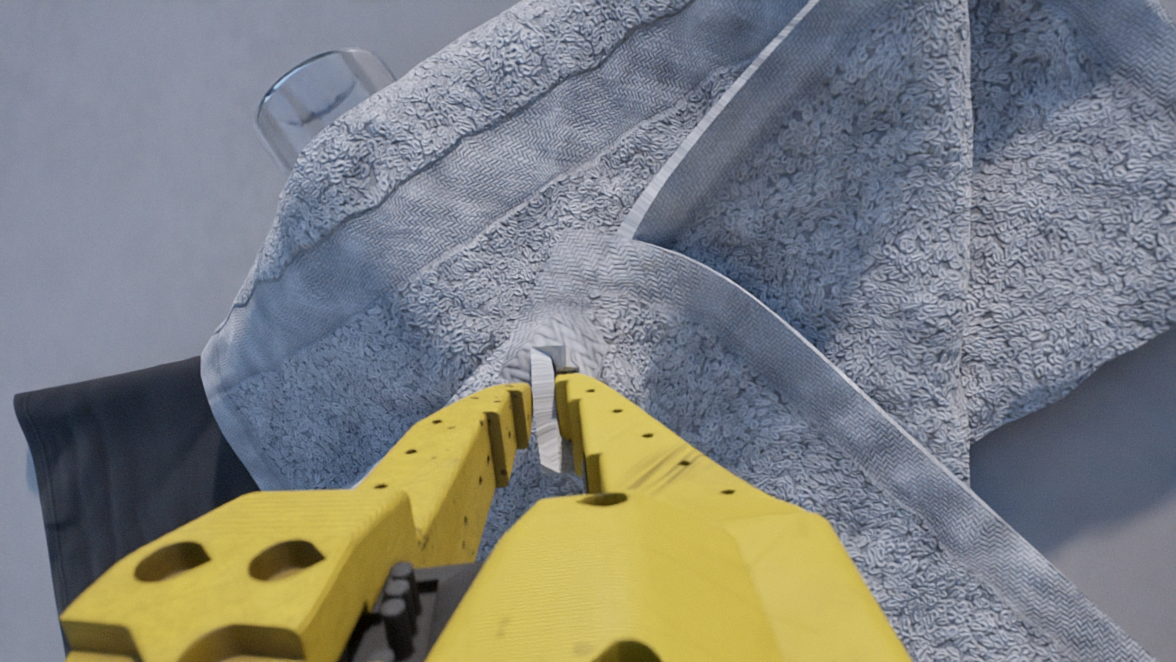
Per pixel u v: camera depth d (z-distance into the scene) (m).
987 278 0.167
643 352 0.152
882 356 0.161
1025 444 0.174
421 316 0.177
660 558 0.063
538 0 0.177
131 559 0.065
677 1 0.177
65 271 0.267
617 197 0.185
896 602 0.163
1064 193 0.162
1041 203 0.163
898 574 0.162
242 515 0.073
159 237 0.253
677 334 0.155
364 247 0.174
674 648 0.053
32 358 0.274
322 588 0.060
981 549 0.157
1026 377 0.163
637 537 0.064
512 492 0.179
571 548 0.062
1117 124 0.157
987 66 0.165
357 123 0.170
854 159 0.153
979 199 0.168
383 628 0.069
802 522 0.075
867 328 0.162
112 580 0.063
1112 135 0.158
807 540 0.072
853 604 0.064
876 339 0.161
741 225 0.160
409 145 0.171
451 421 0.119
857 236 0.159
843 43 0.143
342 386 0.197
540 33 0.176
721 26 0.179
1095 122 0.159
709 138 0.148
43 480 0.269
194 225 0.248
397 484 0.101
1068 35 0.158
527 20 0.175
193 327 0.250
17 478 0.279
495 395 0.129
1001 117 0.166
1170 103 0.153
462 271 0.176
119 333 0.260
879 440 0.159
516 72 0.175
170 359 0.254
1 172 0.275
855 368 0.164
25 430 0.267
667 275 0.150
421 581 0.072
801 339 0.157
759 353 0.159
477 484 0.114
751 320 0.156
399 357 0.183
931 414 0.160
